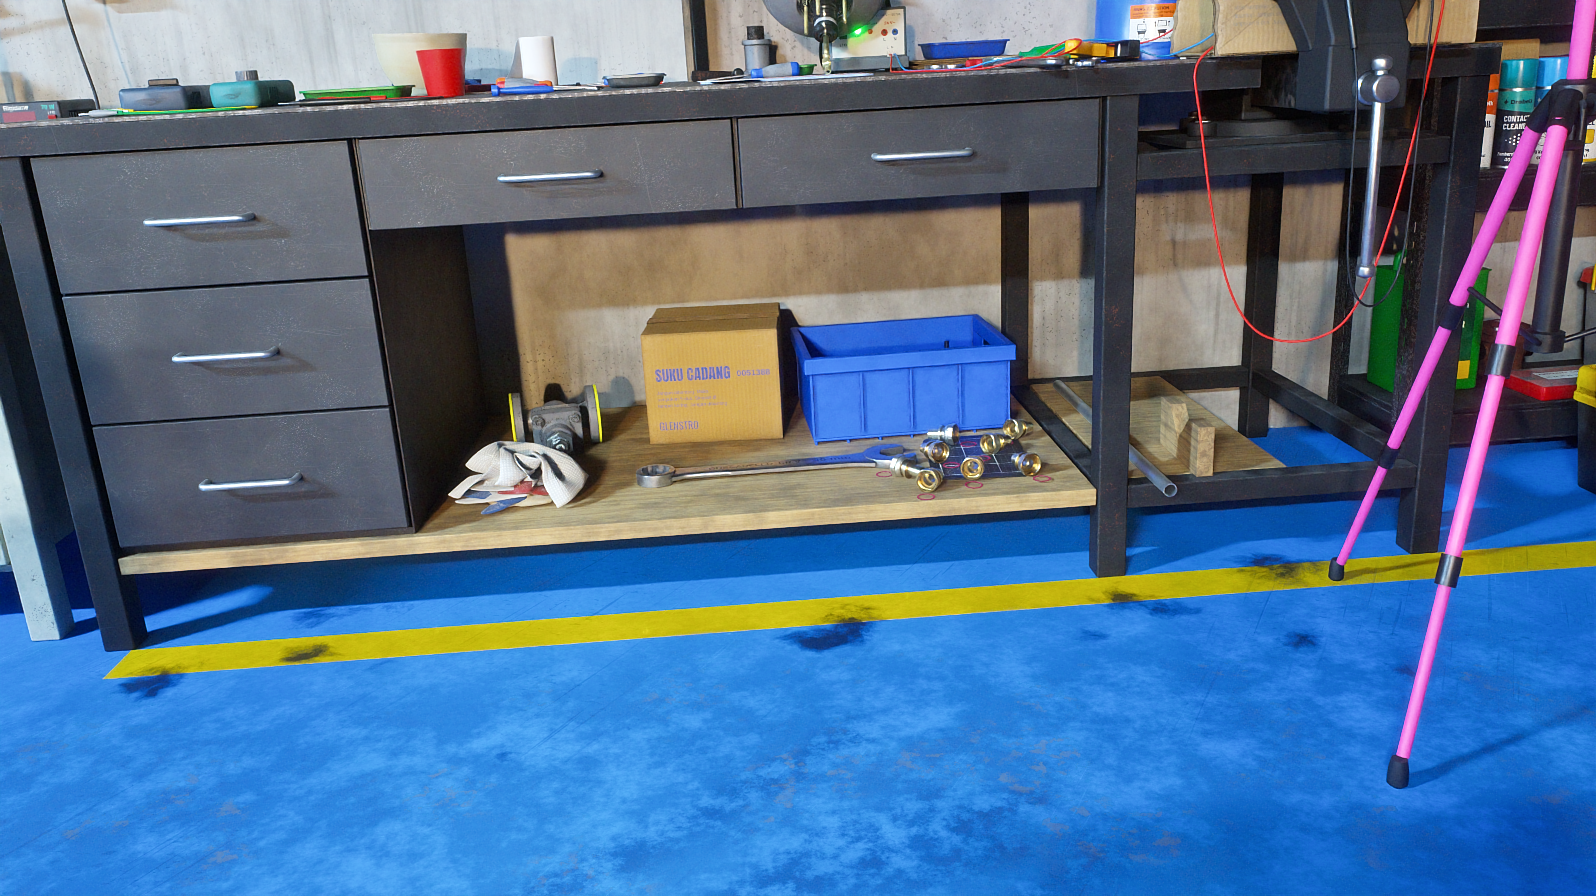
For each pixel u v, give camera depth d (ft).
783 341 8.724
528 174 5.825
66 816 5.024
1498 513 7.343
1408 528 6.824
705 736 5.367
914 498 6.606
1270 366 8.799
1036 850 4.486
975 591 6.661
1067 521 7.577
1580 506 7.383
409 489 6.413
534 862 4.571
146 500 6.273
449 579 7.200
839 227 8.513
